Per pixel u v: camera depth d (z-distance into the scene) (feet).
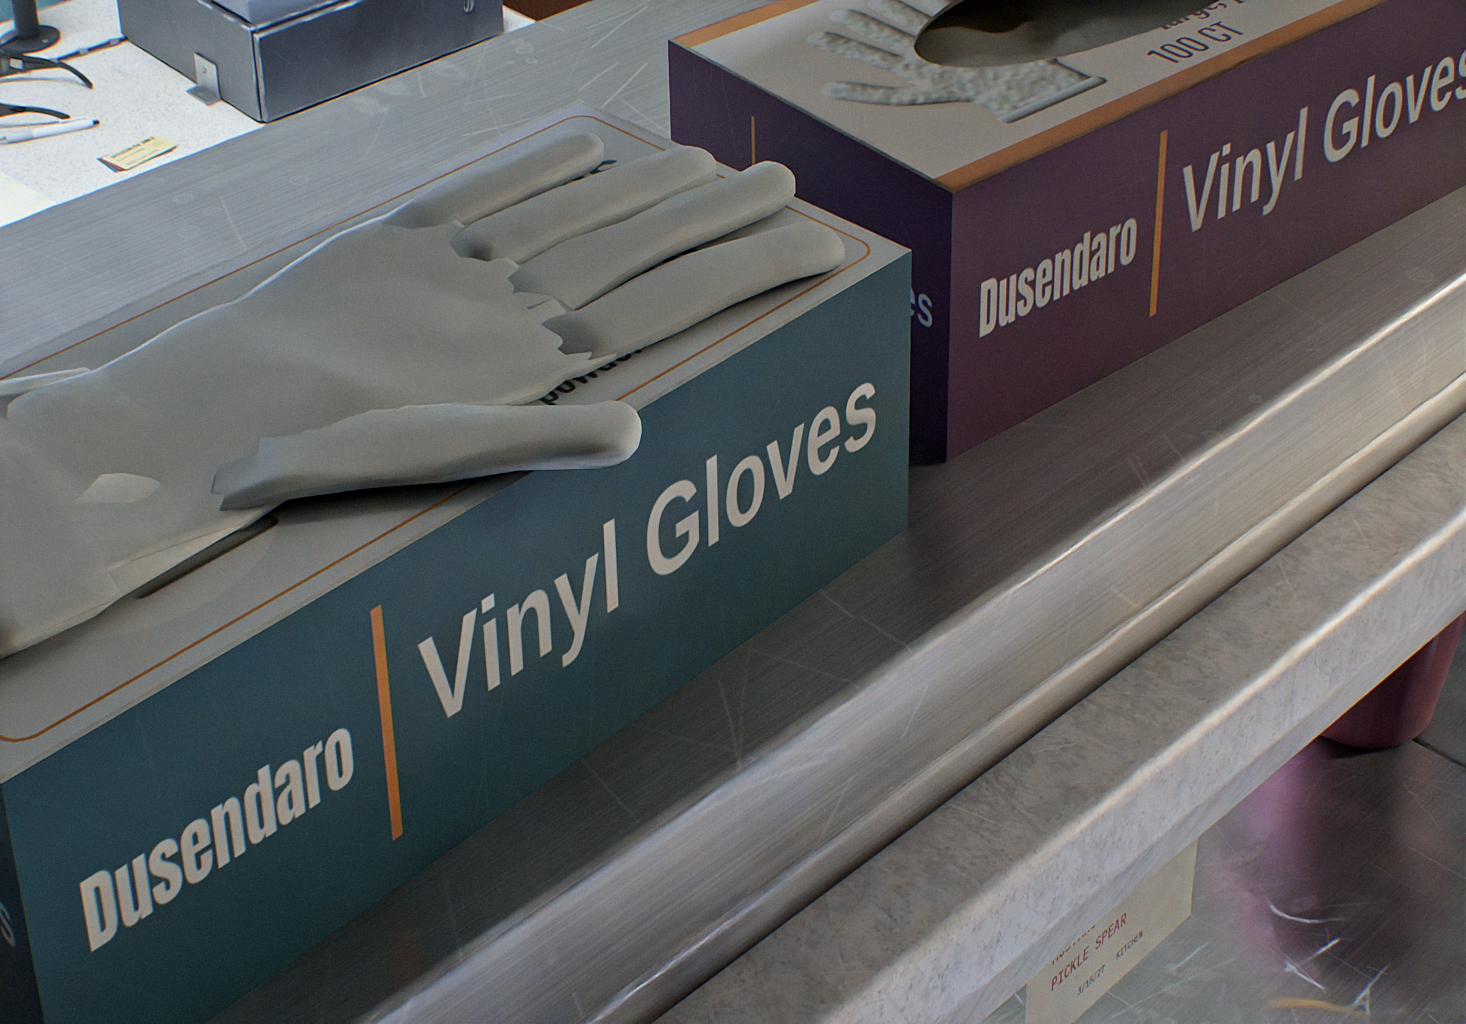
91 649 1.310
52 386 1.539
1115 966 1.995
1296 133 2.047
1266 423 1.924
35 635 1.290
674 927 1.549
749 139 1.990
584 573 1.517
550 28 2.703
